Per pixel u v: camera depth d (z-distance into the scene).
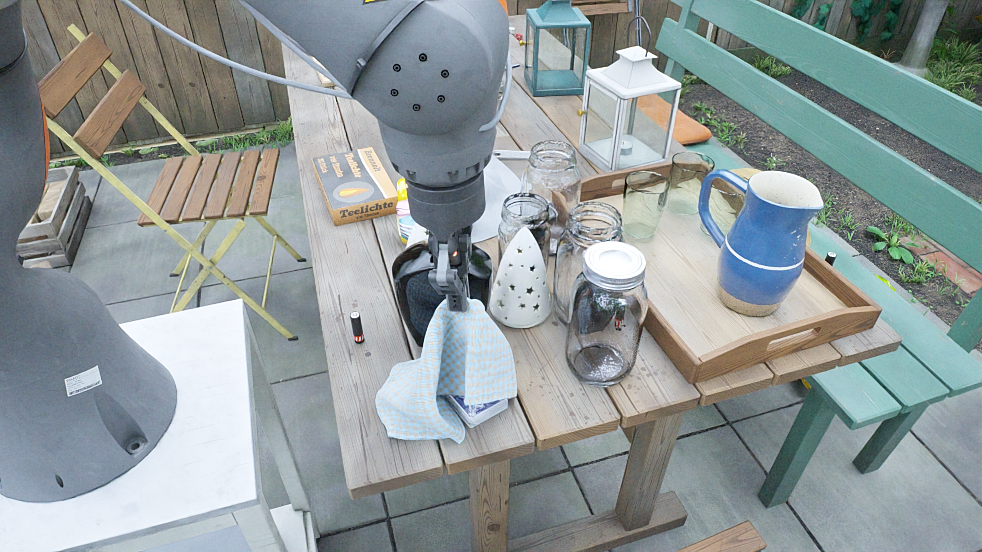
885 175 1.415
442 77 0.435
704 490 1.520
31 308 0.608
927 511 1.467
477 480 1.076
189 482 0.729
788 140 2.994
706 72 1.976
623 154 1.263
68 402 0.675
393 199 1.109
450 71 0.434
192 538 1.153
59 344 0.648
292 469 1.227
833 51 1.535
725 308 0.921
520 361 0.848
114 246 2.292
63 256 2.171
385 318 0.913
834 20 3.648
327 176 1.160
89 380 0.689
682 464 1.578
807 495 1.507
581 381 0.820
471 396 0.703
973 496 1.497
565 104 1.499
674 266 0.998
